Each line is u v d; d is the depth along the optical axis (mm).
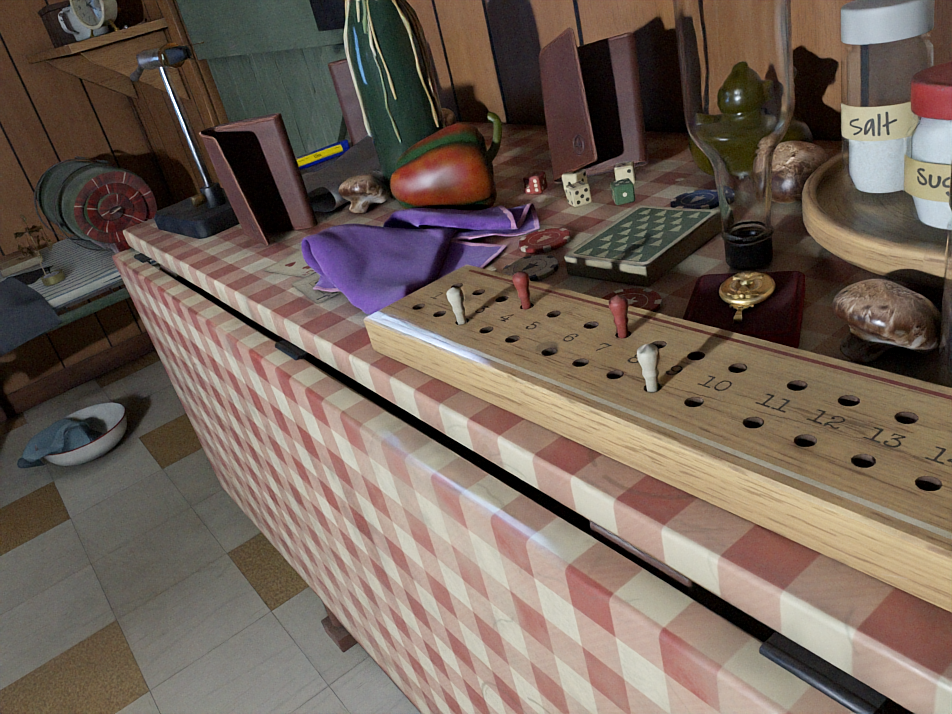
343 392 500
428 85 715
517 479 444
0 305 1821
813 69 627
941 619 234
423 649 585
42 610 1542
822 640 249
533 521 352
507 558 367
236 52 1554
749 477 275
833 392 303
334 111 1334
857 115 413
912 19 381
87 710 1283
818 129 647
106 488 1898
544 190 689
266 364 570
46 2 2185
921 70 374
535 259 547
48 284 1876
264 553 1538
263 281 652
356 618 744
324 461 562
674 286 468
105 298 1847
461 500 381
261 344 599
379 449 446
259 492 861
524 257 554
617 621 305
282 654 1294
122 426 2048
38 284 1910
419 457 417
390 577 564
